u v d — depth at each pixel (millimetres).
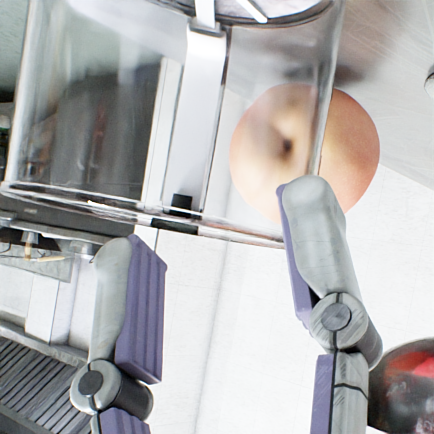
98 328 140
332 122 293
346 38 263
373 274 2175
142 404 139
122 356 134
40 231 3215
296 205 134
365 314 116
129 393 135
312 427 110
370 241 2192
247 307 2546
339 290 122
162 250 2373
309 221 132
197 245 2510
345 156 296
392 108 351
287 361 2393
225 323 2620
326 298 121
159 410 2506
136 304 142
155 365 143
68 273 4368
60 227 3132
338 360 114
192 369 2611
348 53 279
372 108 358
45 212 3229
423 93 316
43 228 3197
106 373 132
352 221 2246
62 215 3126
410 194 2105
